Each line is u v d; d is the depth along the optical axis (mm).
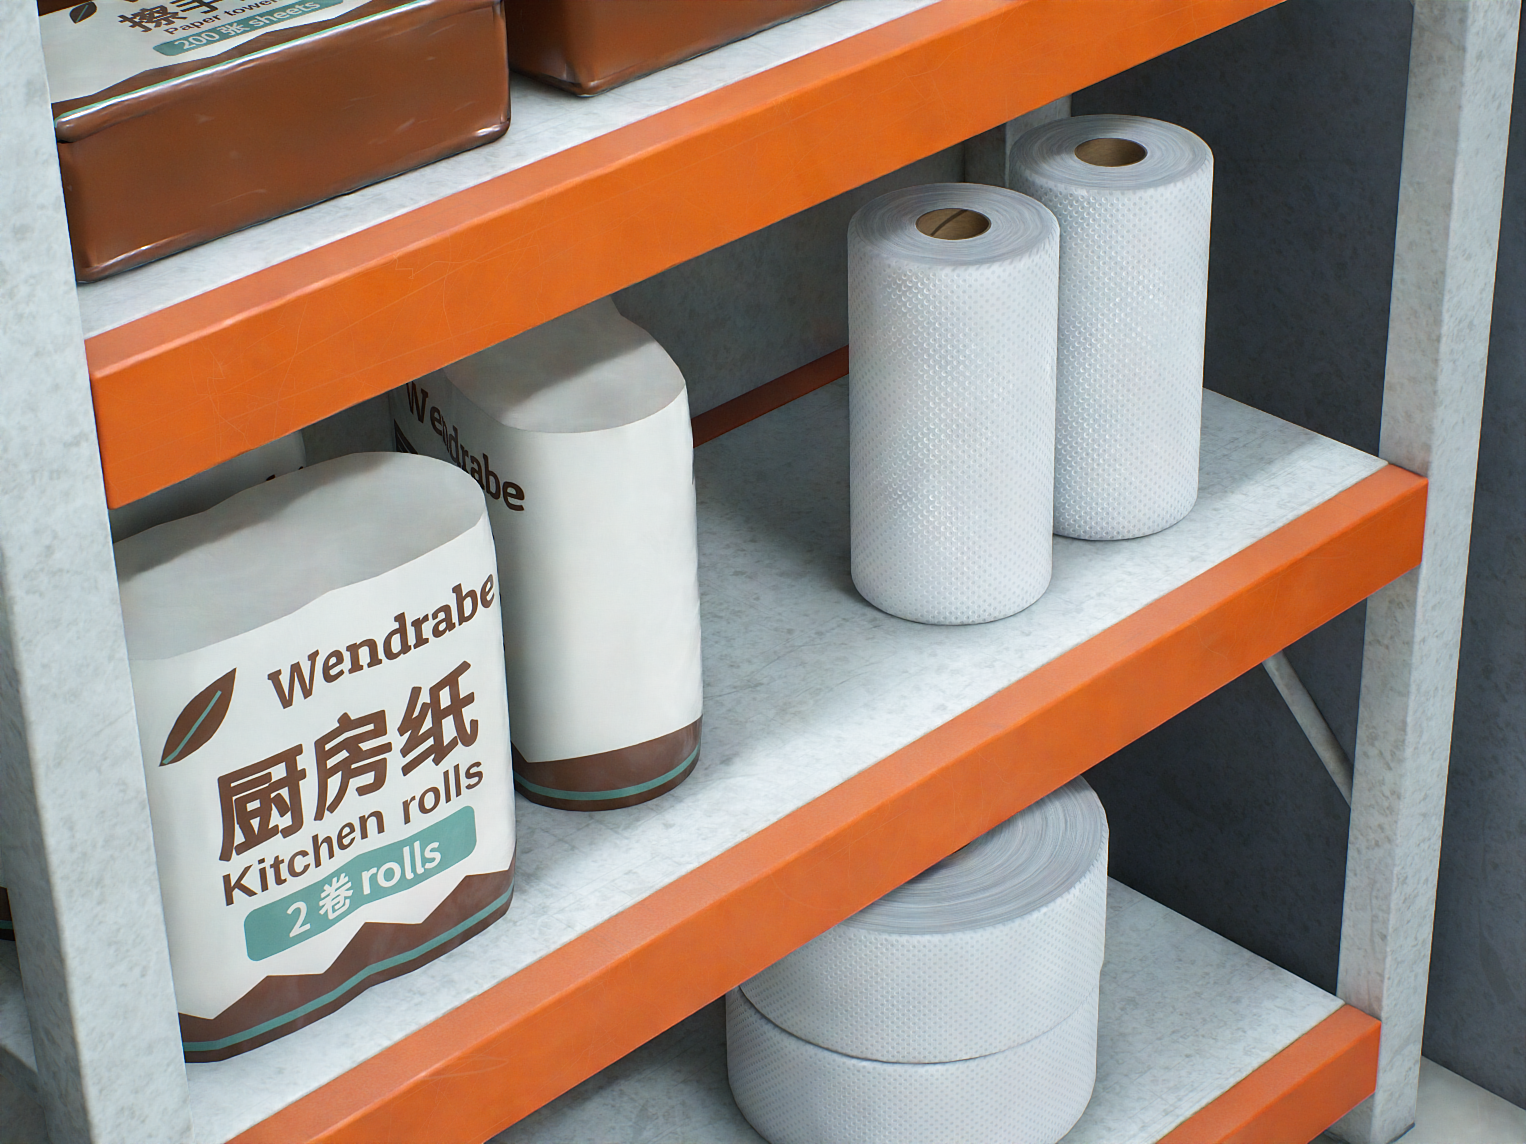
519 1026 1591
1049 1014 2061
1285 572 1936
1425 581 2056
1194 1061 2191
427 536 1542
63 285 1251
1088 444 1928
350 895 1577
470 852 1619
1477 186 1936
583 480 1633
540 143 1455
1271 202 2181
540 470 1633
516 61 1507
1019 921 2011
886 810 1740
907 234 1811
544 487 1636
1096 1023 2144
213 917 1526
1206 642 1903
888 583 1884
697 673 1737
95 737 1340
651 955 1643
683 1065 2200
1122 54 1656
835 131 1526
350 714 1535
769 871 1688
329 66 1377
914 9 1582
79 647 1318
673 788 1751
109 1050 1406
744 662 1856
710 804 1739
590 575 1659
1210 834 2451
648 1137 2139
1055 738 1828
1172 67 2199
